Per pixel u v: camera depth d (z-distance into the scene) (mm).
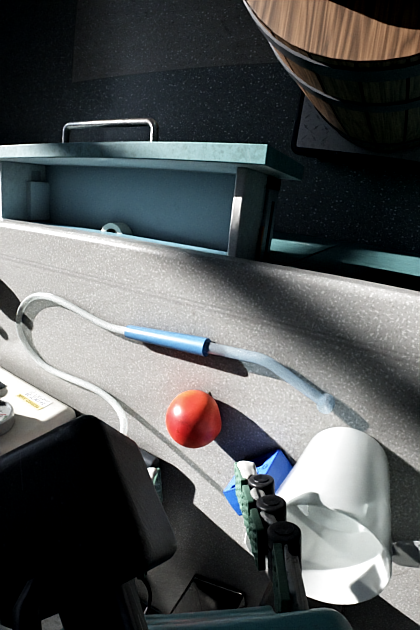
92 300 413
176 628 84
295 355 312
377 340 276
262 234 426
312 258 551
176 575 481
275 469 319
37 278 451
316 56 375
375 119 535
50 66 1454
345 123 618
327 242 876
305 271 308
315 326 297
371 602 340
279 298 306
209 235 488
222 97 1153
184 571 469
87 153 406
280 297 305
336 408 307
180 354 373
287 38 382
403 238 1015
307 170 1092
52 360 480
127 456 57
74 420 51
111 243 379
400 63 345
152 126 413
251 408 348
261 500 171
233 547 411
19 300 482
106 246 382
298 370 315
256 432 353
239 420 359
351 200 1056
